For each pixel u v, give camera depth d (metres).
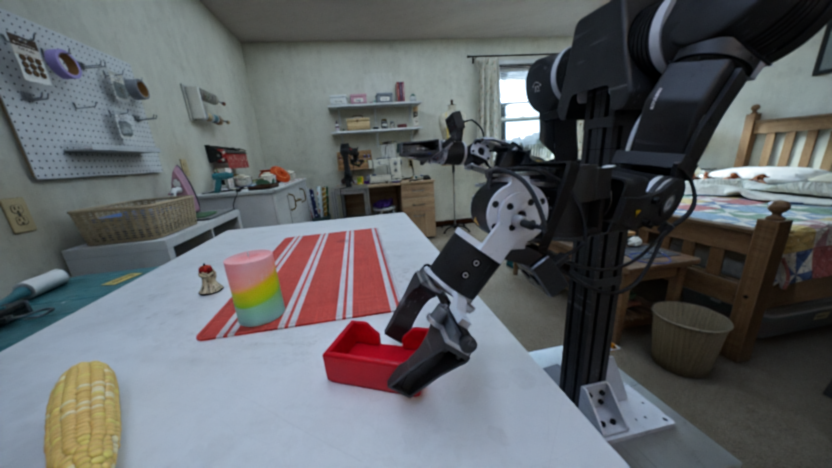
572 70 0.496
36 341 0.441
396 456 0.230
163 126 1.769
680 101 0.323
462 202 4.272
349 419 0.266
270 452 0.241
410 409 0.272
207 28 2.523
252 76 3.416
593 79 0.458
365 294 0.502
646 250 0.329
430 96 3.804
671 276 1.483
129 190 1.447
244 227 1.950
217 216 1.585
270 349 0.377
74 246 1.141
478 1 2.806
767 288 1.242
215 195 1.858
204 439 0.258
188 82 2.111
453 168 3.817
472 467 0.218
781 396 1.166
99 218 1.134
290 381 0.319
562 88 0.525
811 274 1.277
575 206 0.291
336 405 0.282
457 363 0.233
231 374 0.337
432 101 3.824
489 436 0.240
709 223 1.392
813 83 2.360
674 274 1.457
